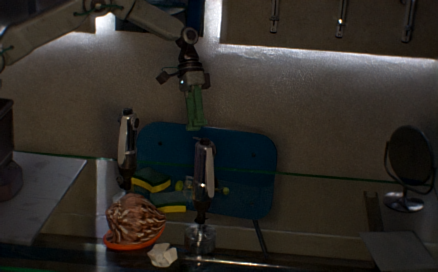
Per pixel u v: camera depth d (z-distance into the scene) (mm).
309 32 3163
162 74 2263
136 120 2227
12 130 2375
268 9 3139
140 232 2169
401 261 2198
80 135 3489
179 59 2320
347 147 3430
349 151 3436
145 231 2179
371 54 3179
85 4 2217
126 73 3371
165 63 3344
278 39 3181
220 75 3348
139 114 3436
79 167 2528
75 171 2505
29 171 2490
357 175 3475
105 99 3420
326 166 3469
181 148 2672
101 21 3295
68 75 3391
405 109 3351
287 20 3151
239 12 3151
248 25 3168
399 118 3367
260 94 3367
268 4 3132
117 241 2185
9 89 3431
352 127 3395
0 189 2310
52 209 2310
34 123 3482
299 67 3313
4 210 2291
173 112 3422
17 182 2372
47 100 3439
